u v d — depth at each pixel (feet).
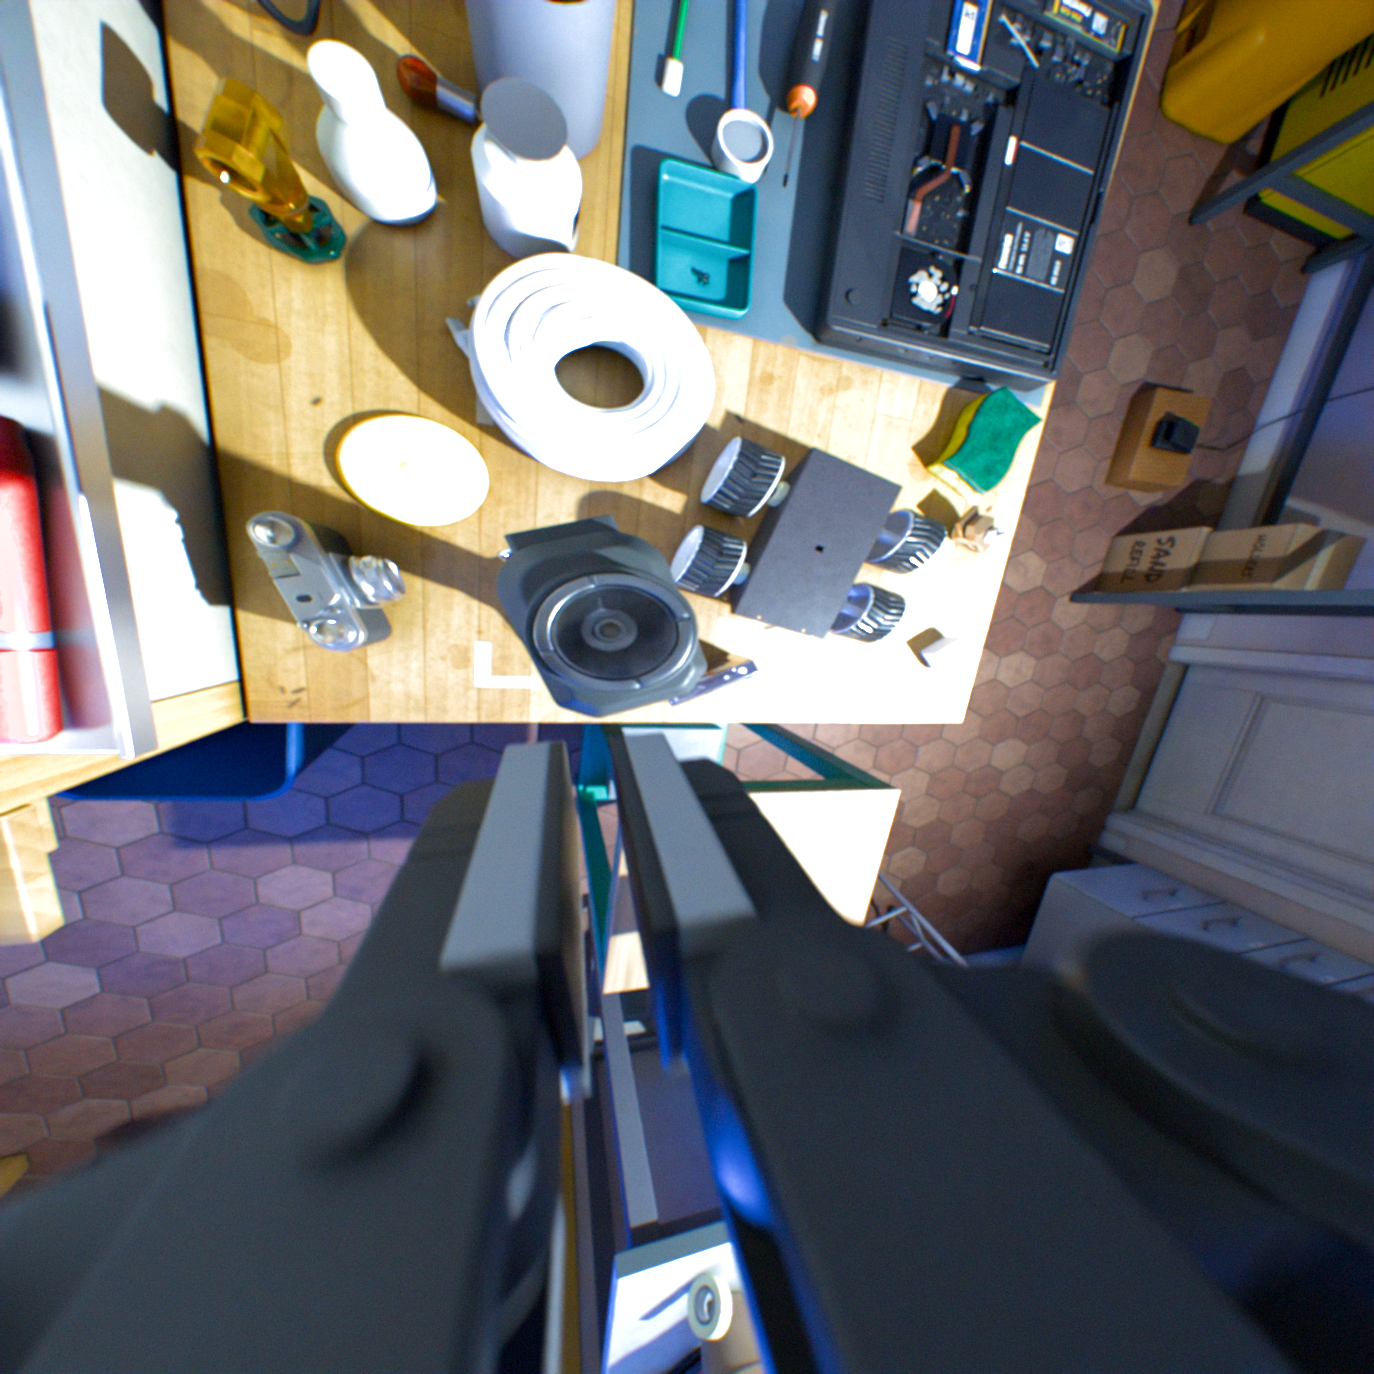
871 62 1.164
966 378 1.540
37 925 0.780
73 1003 3.745
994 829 6.011
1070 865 6.624
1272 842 5.335
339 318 1.107
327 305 1.095
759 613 1.395
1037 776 5.952
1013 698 5.487
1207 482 5.372
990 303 1.416
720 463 1.388
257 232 1.033
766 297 1.326
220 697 1.195
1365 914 4.471
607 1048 3.044
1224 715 5.757
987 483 1.583
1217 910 5.085
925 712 1.887
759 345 1.361
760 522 1.502
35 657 0.518
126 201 0.882
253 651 1.240
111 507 0.537
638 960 1.989
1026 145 1.324
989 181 1.320
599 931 2.229
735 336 1.338
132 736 0.578
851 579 1.444
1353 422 4.693
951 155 1.277
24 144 0.436
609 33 0.923
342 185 1.006
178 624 1.049
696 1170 3.840
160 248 0.960
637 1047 4.697
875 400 1.493
